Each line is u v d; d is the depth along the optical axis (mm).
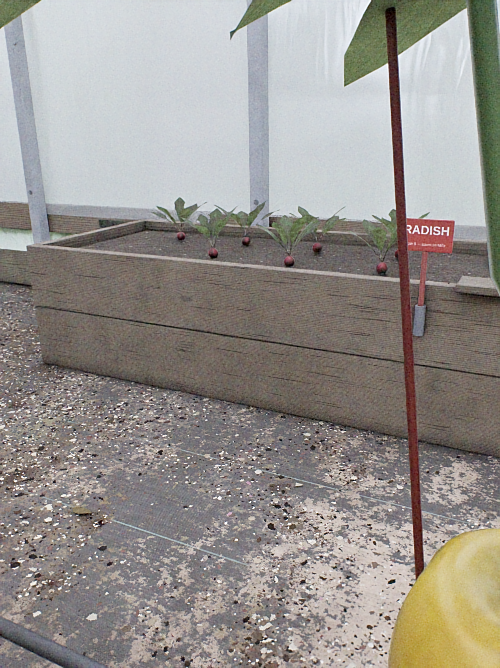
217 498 1309
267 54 2188
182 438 1566
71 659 563
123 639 950
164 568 1102
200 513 1259
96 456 1486
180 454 1489
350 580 1066
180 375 1823
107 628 971
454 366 1429
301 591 1042
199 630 964
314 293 1537
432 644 166
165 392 1843
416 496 261
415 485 260
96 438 1573
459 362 1421
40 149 2825
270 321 1621
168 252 1976
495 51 120
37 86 2721
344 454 1478
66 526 1224
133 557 1132
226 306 1671
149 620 986
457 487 1336
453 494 1310
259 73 2172
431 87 1988
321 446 1516
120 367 1927
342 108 2140
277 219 2385
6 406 1765
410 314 249
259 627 969
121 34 2447
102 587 1059
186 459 1466
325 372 1593
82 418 1684
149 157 2566
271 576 1078
